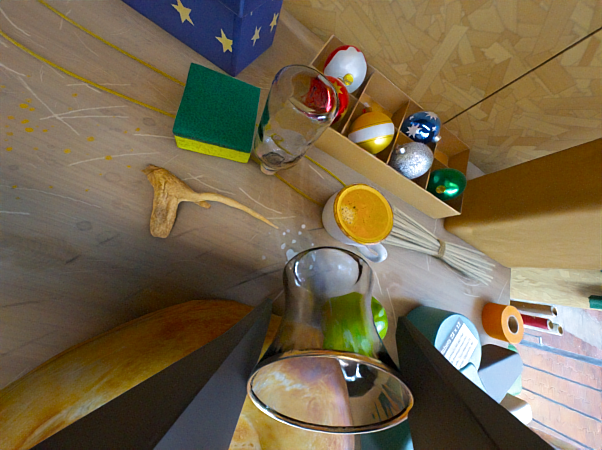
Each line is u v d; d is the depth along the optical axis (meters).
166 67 0.179
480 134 0.315
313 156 0.223
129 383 0.093
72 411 0.086
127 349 0.100
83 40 0.157
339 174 0.233
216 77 0.168
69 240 0.130
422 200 0.253
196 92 0.158
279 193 0.197
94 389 0.090
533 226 0.220
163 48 0.181
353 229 0.166
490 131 0.305
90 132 0.147
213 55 0.188
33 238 0.124
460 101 0.282
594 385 2.173
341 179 0.232
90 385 0.090
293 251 0.190
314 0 0.239
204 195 0.155
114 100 0.157
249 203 0.183
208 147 0.163
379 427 0.075
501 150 0.326
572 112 0.251
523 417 0.223
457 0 0.202
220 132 0.159
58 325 0.121
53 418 0.084
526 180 0.230
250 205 0.183
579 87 0.228
